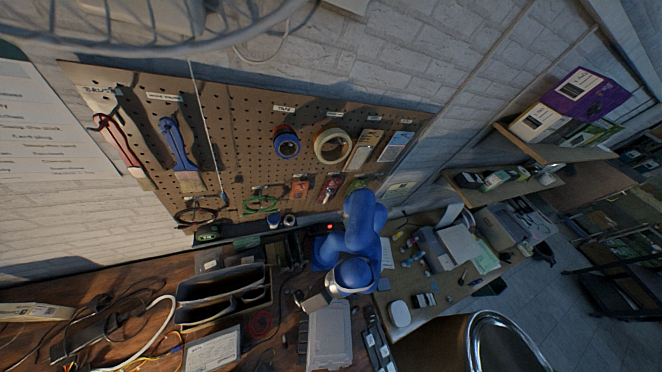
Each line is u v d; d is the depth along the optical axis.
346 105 0.448
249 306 0.730
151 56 0.123
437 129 0.702
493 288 2.110
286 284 0.820
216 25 0.279
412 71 0.460
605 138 1.043
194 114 0.348
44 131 0.309
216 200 0.565
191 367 0.501
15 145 0.311
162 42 0.274
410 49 0.412
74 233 0.509
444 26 0.397
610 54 0.691
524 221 2.054
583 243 3.486
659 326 2.827
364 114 0.490
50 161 0.347
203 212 0.591
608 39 0.617
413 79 0.480
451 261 1.255
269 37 0.312
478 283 1.364
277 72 0.359
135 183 0.448
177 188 0.476
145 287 0.668
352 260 0.477
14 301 0.556
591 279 2.717
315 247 0.892
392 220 1.484
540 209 2.431
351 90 0.445
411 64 0.443
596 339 2.296
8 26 0.098
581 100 0.590
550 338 2.101
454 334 1.042
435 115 0.630
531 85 0.665
